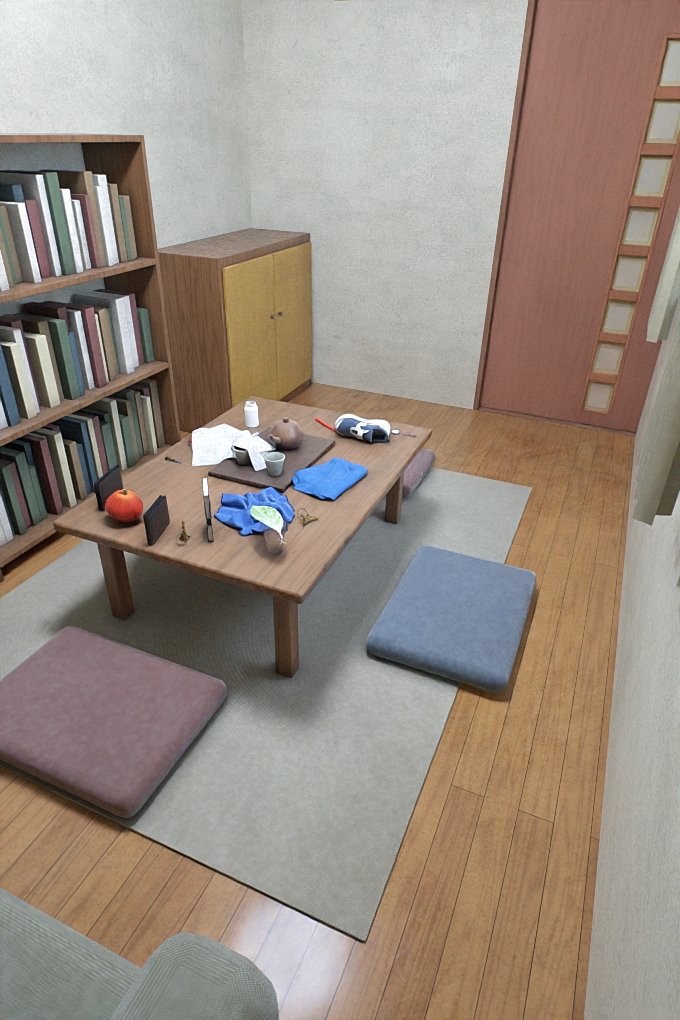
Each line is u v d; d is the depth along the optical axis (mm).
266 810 1380
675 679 1000
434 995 1097
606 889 1144
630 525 2307
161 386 2667
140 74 2483
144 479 1912
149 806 1383
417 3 2672
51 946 795
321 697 1657
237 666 1747
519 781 1462
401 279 3243
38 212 1977
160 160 2687
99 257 2206
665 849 824
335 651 1804
